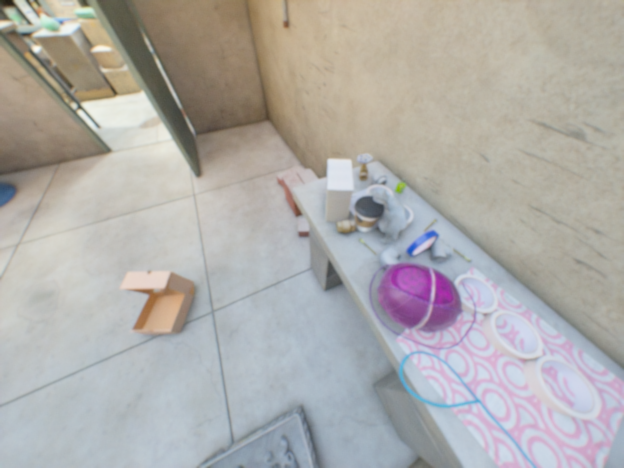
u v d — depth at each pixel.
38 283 1.189
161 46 1.670
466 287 0.526
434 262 0.572
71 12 3.330
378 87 0.742
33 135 1.727
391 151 0.795
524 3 0.370
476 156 0.528
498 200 0.518
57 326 1.045
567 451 0.349
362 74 0.791
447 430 0.365
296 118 1.607
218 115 2.208
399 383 0.672
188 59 1.792
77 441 0.791
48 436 0.801
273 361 0.945
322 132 1.280
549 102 0.384
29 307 1.105
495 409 0.381
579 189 0.388
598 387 0.401
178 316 1.007
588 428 0.366
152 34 1.605
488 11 0.415
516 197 0.481
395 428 0.791
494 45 0.424
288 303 1.109
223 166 1.892
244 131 2.303
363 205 0.573
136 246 1.344
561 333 0.461
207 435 0.797
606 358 0.431
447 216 0.670
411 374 0.415
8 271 1.238
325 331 1.022
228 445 0.780
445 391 0.397
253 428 0.808
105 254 1.308
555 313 0.487
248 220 1.480
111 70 2.756
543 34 0.363
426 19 0.522
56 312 1.088
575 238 0.417
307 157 1.696
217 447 0.777
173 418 0.828
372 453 0.765
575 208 0.402
